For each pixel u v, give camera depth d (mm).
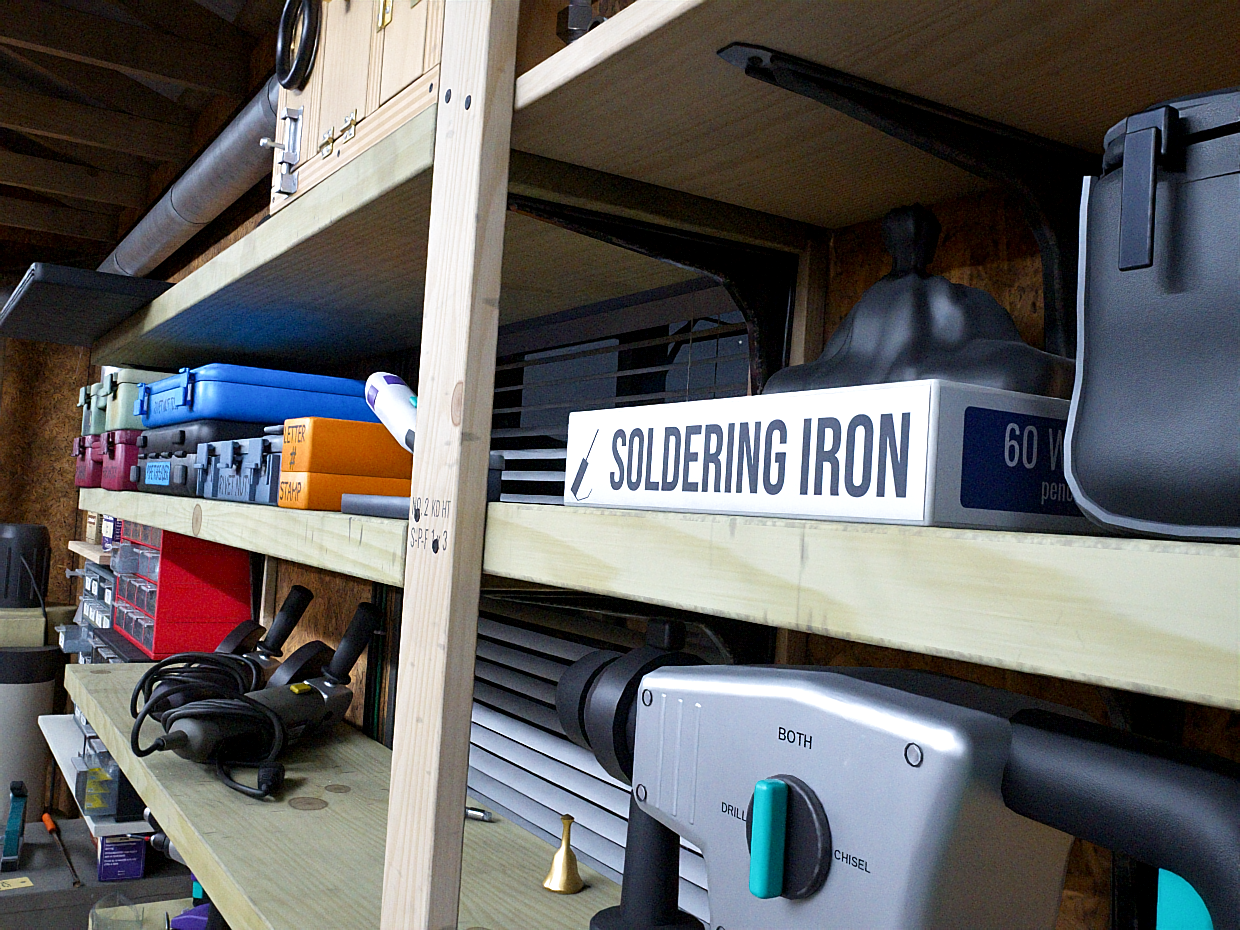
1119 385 301
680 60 521
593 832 1086
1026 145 599
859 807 369
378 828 1052
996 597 312
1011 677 648
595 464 526
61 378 4147
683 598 437
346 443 840
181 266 2900
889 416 363
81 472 1811
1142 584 276
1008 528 365
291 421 862
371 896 871
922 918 351
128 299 1425
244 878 894
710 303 973
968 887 358
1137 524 296
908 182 681
